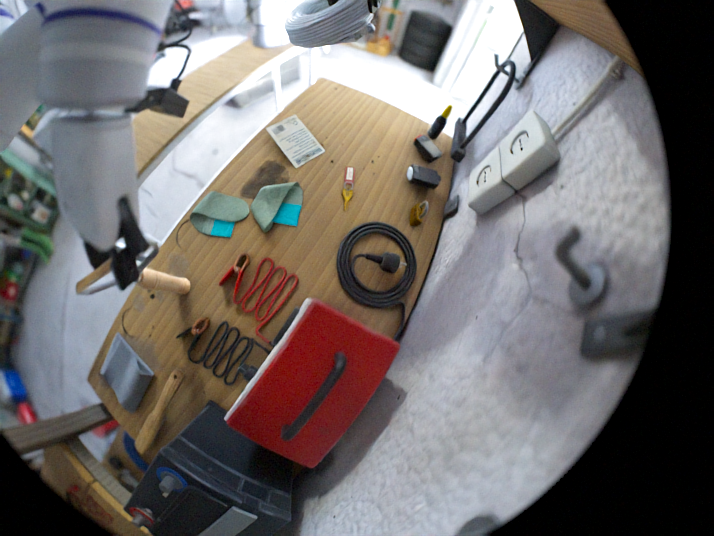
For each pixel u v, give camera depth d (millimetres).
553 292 83
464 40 1336
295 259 366
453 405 114
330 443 143
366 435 181
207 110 611
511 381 77
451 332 196
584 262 60
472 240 257
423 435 112
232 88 646
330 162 452
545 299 89
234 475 116
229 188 427
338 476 139
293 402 168
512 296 132
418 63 2150
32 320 823
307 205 409
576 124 83
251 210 401
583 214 71
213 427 192
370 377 178
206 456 130
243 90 1615
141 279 218
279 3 593
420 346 238
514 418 50
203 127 1678
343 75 2017
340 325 205
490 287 171
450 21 1678
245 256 368
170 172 1479
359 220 395
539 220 130
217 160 1509
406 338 287
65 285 1043
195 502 66
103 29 54
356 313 325
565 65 83
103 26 53
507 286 145
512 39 939
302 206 408
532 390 54
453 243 315
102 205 106
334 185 428
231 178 437
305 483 161
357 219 396
